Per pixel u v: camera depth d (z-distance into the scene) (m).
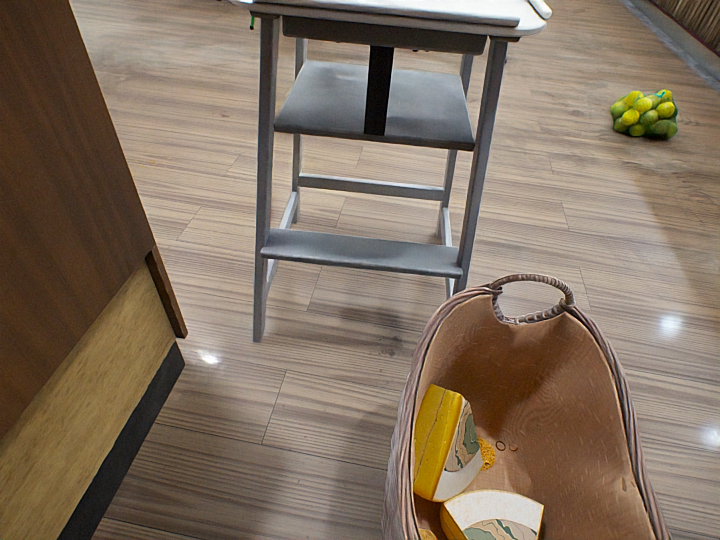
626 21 3.456
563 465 0.726
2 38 0.420
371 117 0.704
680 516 0.828
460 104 0.837
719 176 1.773
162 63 2.236
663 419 0.972
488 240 1.383
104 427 0.724
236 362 1.005
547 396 0.760
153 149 1.639
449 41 0.603
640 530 0.512
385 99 0.681
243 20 2.834
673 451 0.920
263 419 0.911
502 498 0.731
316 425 0.910
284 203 1.452
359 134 0.735
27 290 0.499
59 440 0.622
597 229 1.462
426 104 0.827
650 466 0.894
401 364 1.030
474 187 0.754
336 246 0.884
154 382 0.863
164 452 0.850
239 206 1.424
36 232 0.498
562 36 3.045
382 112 0.697
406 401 0.596
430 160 1.714
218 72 2.200
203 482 0.816
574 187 1.641
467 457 0.763
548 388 0.756
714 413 0.991
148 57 2.281
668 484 0.870
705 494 0.860
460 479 0.754
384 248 0.889
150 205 1.398
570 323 0.670
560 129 1.988
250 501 0.798
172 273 1.192
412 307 1.160
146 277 0.772
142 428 0.847
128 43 2.406
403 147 1.775
